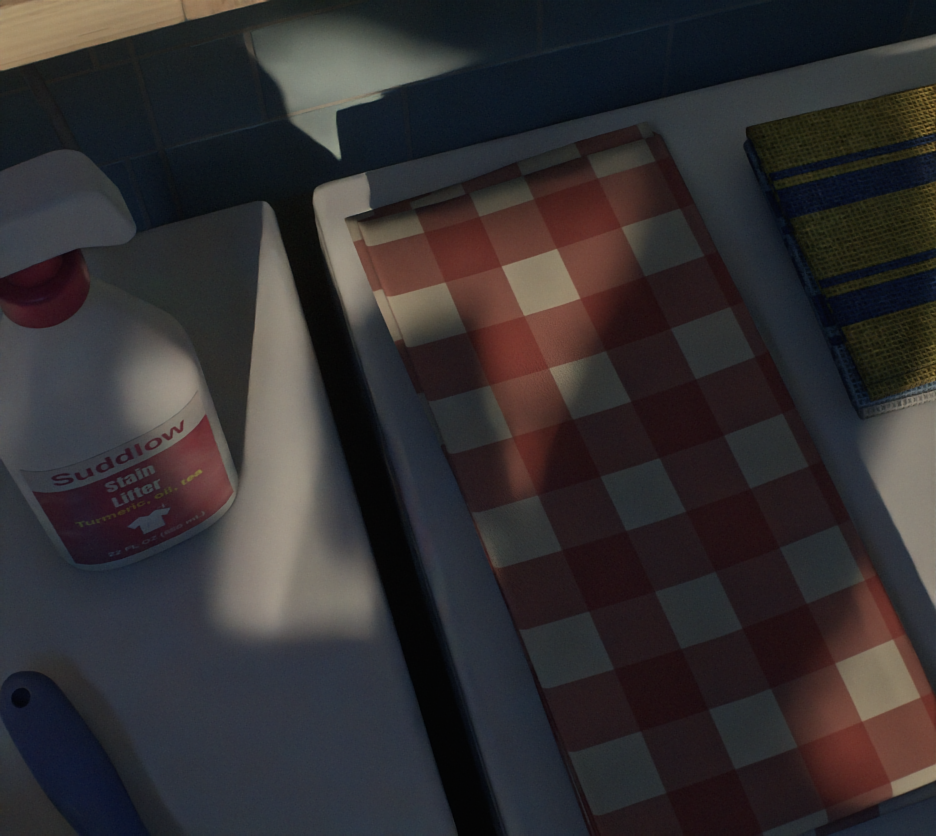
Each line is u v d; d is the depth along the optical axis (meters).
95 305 0.625
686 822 0.678
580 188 0.811
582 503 0.742
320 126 0.955
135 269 0.844
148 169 0.943
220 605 0.765
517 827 0.719
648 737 0.694
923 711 0.696
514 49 0.944
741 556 0.730
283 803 0.725
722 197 0.855
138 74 0.873
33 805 0.726
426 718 1.253
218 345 0.824
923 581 0.763
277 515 0.784
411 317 0.784
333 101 0.939
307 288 1.098
